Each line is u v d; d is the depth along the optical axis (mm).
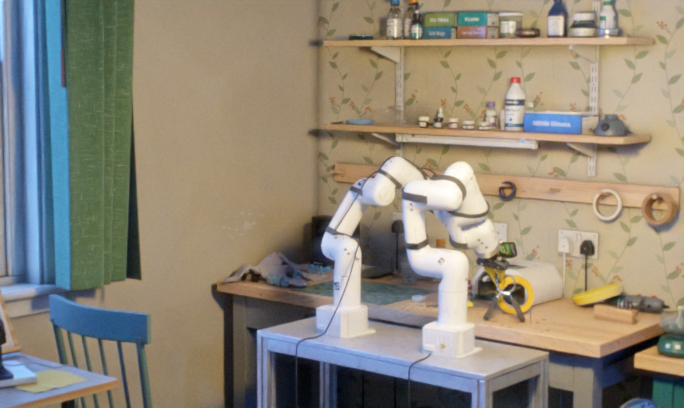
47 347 3787
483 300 3920
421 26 4176
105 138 3668
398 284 4197
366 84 4527
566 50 3977
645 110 3816
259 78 4431
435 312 3728
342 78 4600
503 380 3202
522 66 4089
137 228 3757
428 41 4086
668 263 3809
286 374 4668
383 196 3587
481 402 3139
